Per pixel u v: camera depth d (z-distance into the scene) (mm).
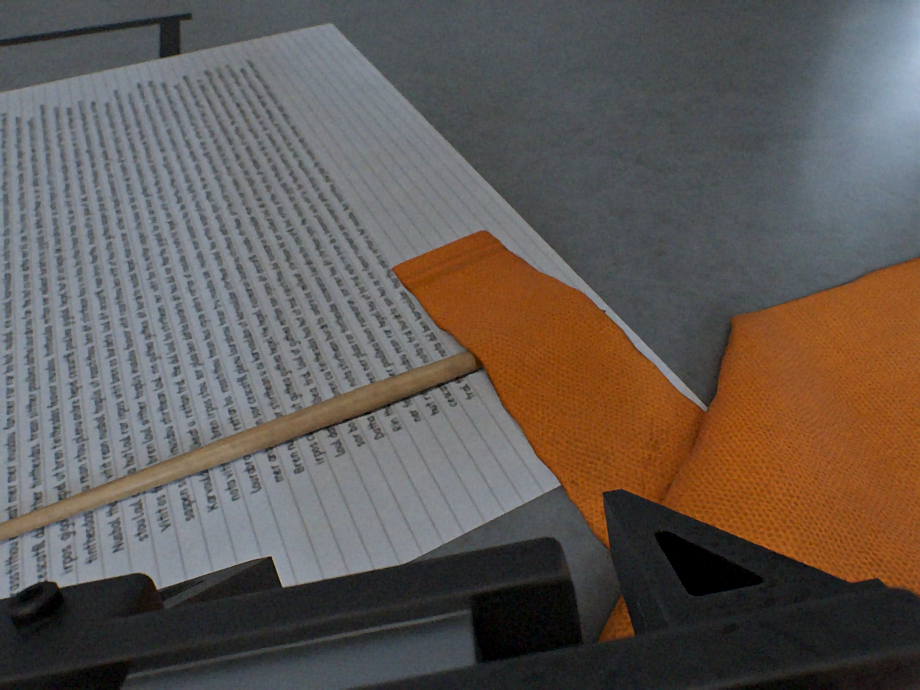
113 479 211
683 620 91
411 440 219
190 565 190
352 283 276
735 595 93
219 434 223
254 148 356
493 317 247
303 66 428
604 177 329
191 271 284
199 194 325
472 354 233
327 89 404
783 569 97
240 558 191
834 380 230
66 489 209
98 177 338
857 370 234
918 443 212
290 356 247
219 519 200
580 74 412
